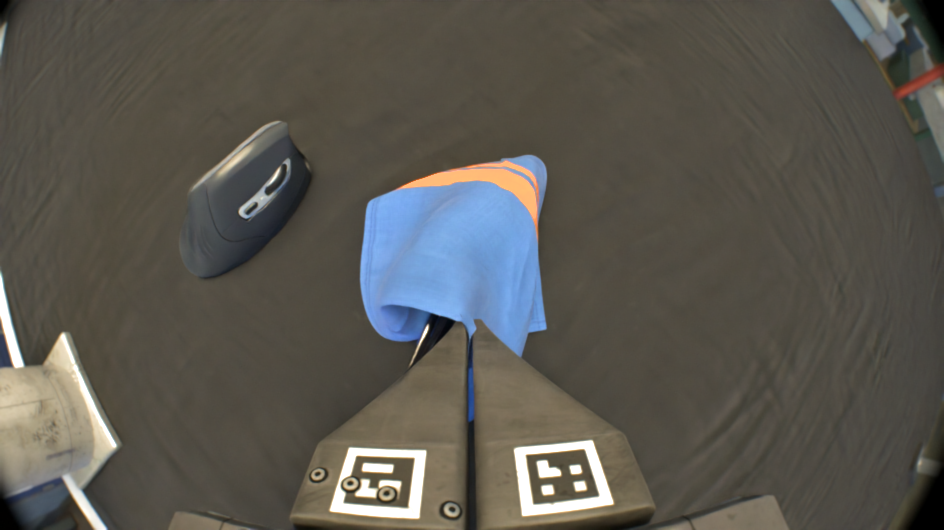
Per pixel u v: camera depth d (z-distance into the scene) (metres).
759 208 0.253
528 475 0.069
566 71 0.253
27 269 0.190
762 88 0.276
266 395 0.205
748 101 0.270
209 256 0.191
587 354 0.224
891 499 0.225
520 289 0.181
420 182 0.213
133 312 0.202
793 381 0.234
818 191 0.265
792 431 0.228
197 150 0.223
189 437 0.194
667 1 0.279
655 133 0.252
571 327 0.226
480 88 0.245
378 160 0.232
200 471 0.190
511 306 0.179
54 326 0.189
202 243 0.183
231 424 0.199
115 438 0.179
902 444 0.239
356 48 0.243
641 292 0.233
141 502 0.177
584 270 0.232
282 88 0.234
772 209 0.254
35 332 0.184
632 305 0.231
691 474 0.217
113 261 0.205
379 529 0.059
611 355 0.225
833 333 0.245
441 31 0.250
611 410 0.220
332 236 0.222
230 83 0.232
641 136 0.250
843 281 0.255
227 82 0.232
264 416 0.202
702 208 0.247
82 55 0.225
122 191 0.213
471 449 0.210
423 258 0.152
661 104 0.257
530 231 0.182
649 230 0.240
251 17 0.242
